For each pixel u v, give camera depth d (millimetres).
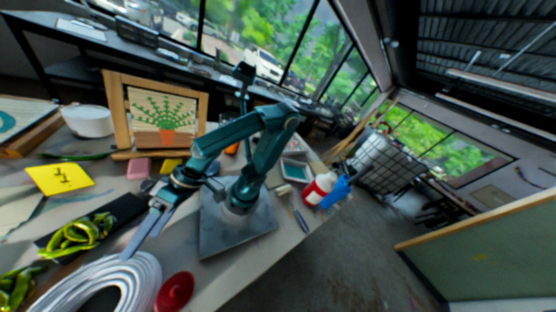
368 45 3173
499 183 3650
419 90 3856
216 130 208
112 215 295
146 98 418
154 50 1267
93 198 316
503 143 3607
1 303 170
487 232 1140
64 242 228
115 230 289
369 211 2168
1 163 280
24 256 215
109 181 359
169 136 507
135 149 455
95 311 210
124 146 432
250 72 465
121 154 401
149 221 200
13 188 262
